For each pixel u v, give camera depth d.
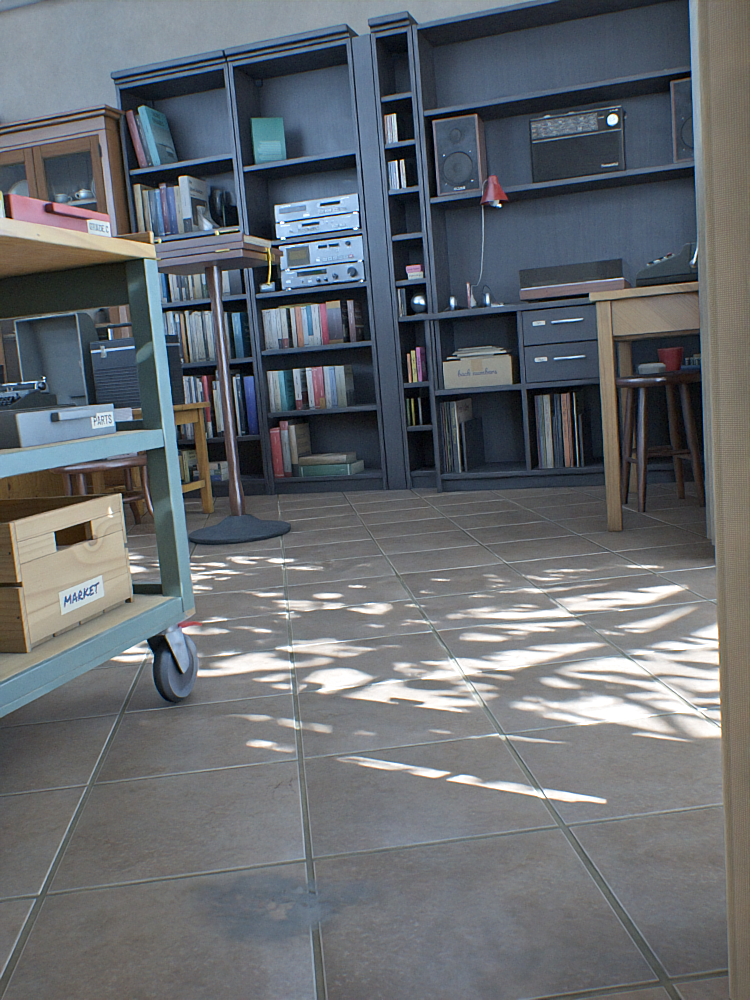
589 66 4.256
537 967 0.899
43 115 5.159
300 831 1.208
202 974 0.932
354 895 1.049
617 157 4.076
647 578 2.378
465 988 0.877
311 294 4.648
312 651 1.993
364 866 1.109
